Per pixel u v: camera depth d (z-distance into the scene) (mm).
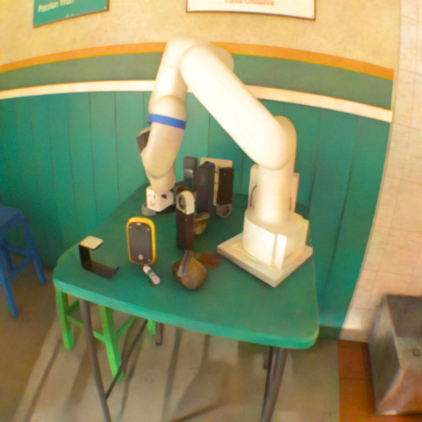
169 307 586
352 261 1261
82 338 1392
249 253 713
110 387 898
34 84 1432
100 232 819
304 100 1095
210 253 757
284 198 665
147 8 1148
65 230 1692
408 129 1008
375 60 968
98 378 793
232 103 529
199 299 611
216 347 1414
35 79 1420
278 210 671
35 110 1473
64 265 677
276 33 1053
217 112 550
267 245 666
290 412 1084
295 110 1126
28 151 1584
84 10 1205
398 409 934
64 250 1754
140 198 1022
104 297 599
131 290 623
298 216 723
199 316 569
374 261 1237
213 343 1437
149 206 896
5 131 1595
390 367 969
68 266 675
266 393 906
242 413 1094
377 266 1239
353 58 995
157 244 783
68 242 1718
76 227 1655
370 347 1262
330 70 1040
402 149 1043
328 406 1087
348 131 1089
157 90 679
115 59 1266
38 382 1112
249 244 707
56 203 1645
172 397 1156
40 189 1649
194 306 592
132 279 655
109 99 1330
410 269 1191
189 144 1300
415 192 1078
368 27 931
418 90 940
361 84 1019
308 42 1029
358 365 1262
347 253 1256
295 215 727
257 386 1213
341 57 1009
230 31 1099
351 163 1129
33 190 1672
